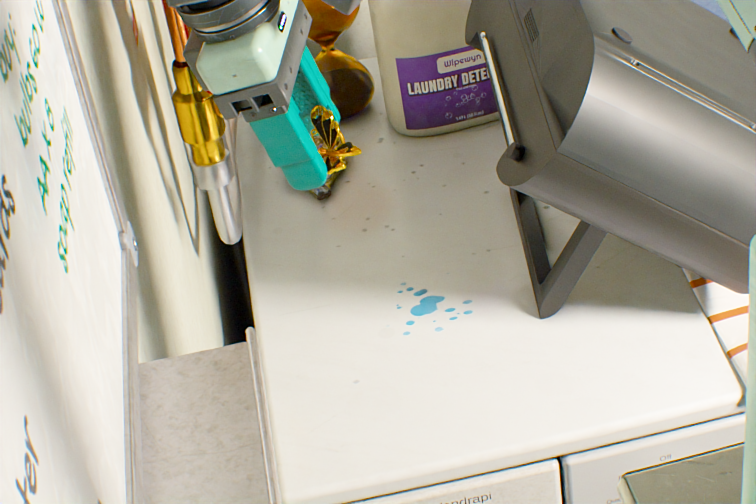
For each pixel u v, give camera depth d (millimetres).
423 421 1113
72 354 491
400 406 1132
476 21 1270
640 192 1035
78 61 625
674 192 1038
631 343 1153
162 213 980
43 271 470
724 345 1129
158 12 1298
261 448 572
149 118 1022
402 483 1075
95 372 530
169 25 1036
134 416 577
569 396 1112
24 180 468
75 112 614
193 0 897
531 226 1282
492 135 1443
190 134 1079
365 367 1177
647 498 772
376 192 1388
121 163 807
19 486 370
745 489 528
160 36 1268
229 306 1455
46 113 538
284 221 1370
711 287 1192
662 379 1111
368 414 1129
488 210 1336
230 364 618
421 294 1245
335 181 1414
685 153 1032
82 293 539
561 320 1190
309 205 1386
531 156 1046
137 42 1035
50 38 581
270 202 1400
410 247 1306
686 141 1032
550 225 1303
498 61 1182
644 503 770
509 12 1203
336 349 1201
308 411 1142
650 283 1212
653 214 1048
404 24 1380
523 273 1250
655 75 1039
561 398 1112
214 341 1185
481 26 1253
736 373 1103
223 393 602
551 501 1110
